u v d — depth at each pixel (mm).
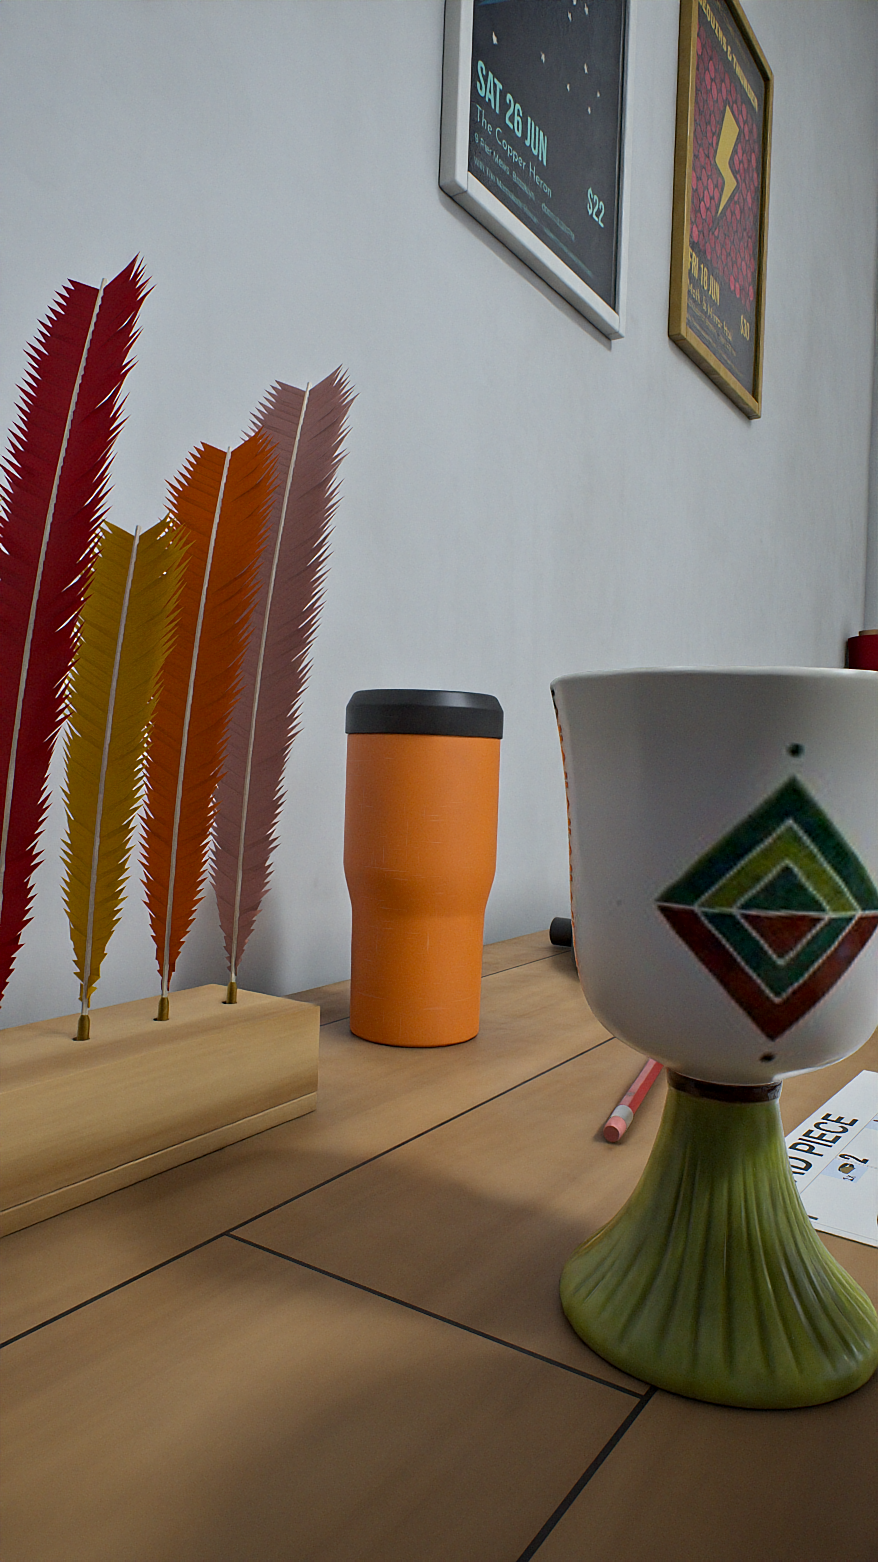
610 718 233
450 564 781
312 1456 203
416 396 736
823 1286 242
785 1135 394
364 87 674
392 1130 385
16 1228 293
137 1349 238
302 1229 301
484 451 817
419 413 740
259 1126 376
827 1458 208
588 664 992
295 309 626
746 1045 226
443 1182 339
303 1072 396
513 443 855
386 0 691
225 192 574
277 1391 224
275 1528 184
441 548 770
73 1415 213
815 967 221
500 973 685
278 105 607
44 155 478
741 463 1367
